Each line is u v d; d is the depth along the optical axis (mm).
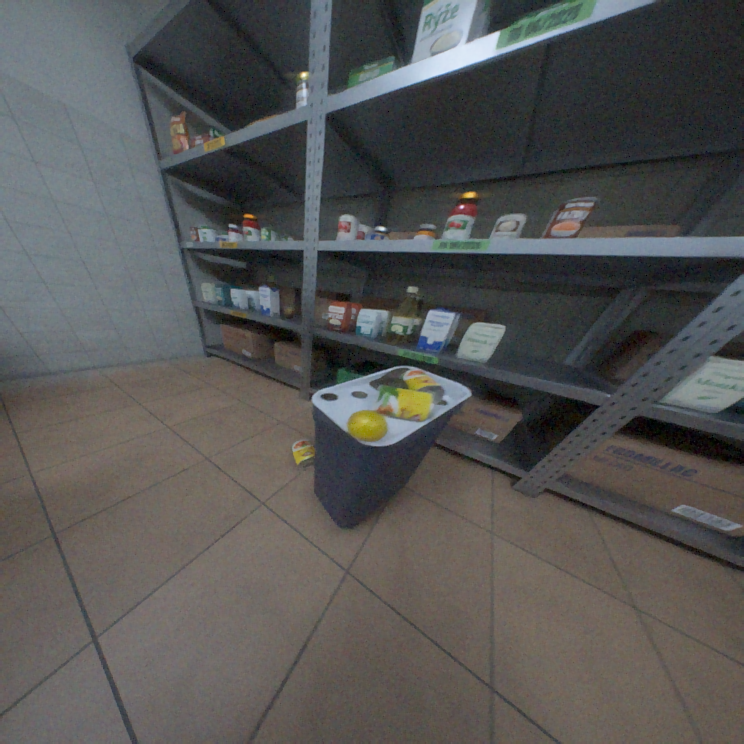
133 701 290
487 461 757
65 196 900
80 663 313
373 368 1283
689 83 432
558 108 516
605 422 540
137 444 719
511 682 346
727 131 517
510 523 616
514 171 721
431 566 488
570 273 730
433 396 455
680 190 602
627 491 636
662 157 582
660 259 494
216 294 1287
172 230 1207
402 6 620
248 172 1002
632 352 674
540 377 603
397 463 438
